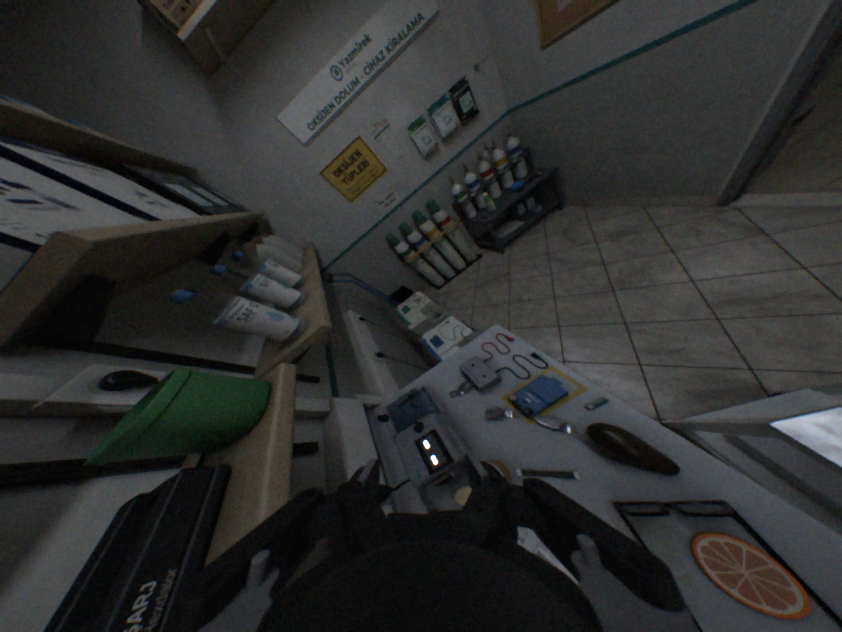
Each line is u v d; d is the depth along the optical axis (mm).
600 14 944
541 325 1429
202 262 869
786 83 804
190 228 489
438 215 1777
